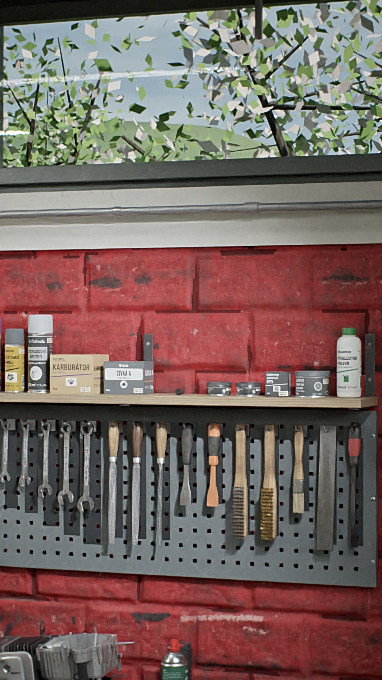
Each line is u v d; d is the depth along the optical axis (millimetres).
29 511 4336
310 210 4080
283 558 4088
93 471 4270
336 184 4056
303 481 4032
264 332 4130
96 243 4286
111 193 4270
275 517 4059
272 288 4121
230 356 4161
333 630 4072
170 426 4193
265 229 4121
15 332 4242
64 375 4169
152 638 4242
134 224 4247
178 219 4204
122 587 4272
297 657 4101
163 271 4227
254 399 3965
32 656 4079
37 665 4085
